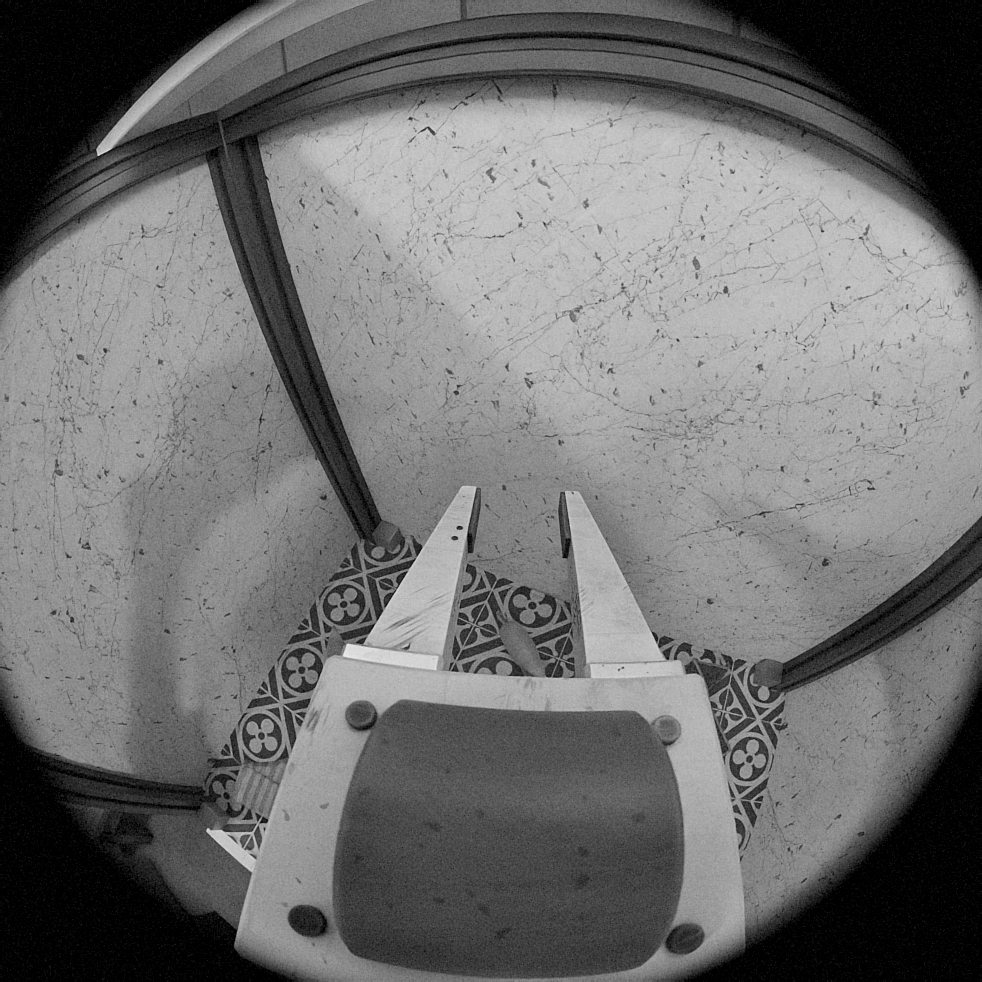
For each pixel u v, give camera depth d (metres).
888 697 0.257
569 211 0.222
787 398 0.242
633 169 0.182
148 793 0.291
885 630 0.290
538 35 0.113
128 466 0.287
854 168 0.105
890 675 0.271
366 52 0.137
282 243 0.333
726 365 0.252
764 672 0.504
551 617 0.637
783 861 0.252
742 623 0.478
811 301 0.184
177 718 0.386
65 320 0.179
